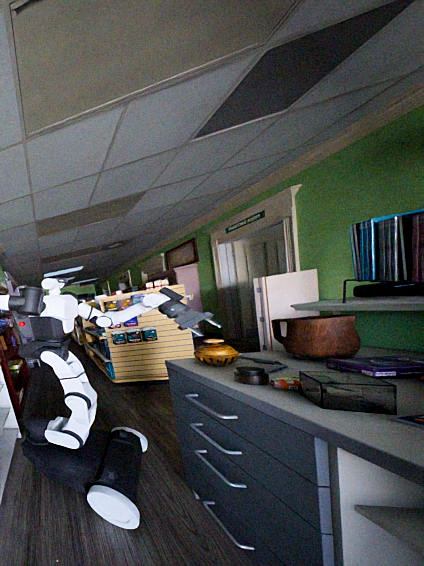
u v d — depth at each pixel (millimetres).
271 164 2049
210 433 679
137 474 1009
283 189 2263
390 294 623
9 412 1515
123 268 6893
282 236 3015
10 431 1565
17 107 1085
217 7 823
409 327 590
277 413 438
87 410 1024
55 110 1139
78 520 918
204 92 1172
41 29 804
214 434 661
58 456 1161
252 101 1360
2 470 1176
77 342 4997
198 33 898
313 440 385
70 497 1036
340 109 1470
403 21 977
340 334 576
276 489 488
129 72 1008
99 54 915
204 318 770
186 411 790
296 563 484
